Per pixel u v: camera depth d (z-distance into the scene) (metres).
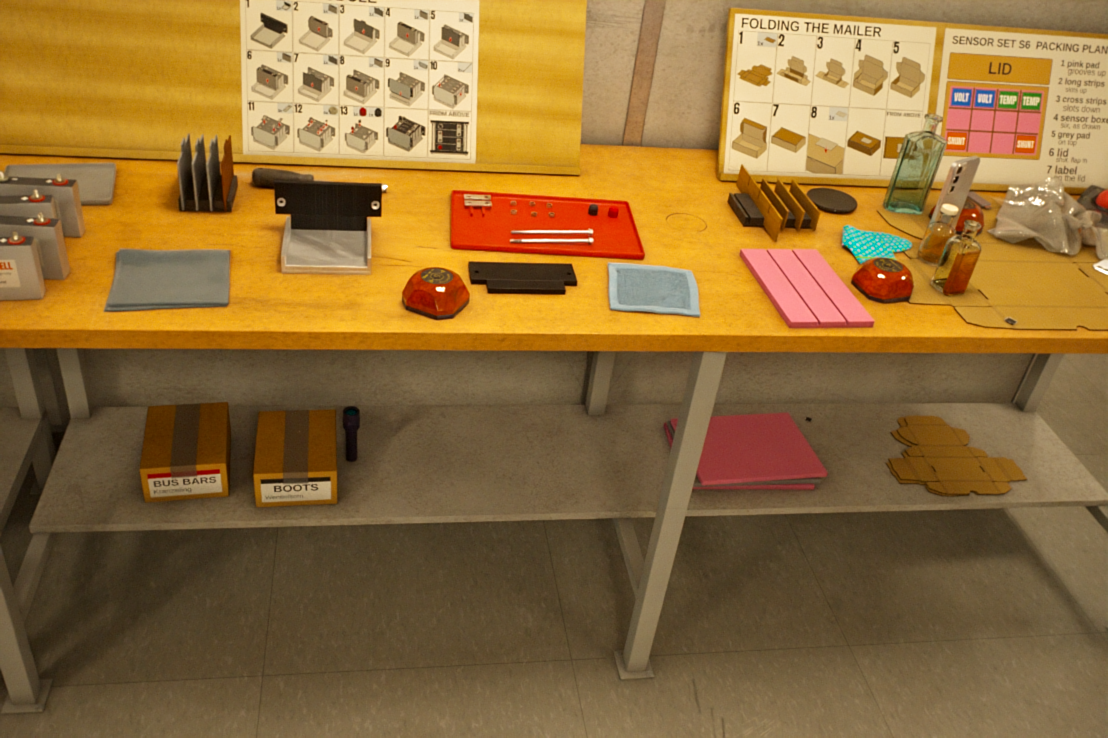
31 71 1.694
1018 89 2.014
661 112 2.019
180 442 1.983
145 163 1.735
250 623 2.002
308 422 2.076
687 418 1.626
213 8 1.724
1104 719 2.031
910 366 2.518
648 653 1.972
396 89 1.803
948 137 2.008
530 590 2.153
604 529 2.332
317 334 1.370
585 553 2.262
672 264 1.635
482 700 1.911
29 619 1.954
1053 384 3.067
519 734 1.858
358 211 1.582
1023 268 1.756
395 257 1.557
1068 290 1.704
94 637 1.935
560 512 2.064
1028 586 2.326
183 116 1.750
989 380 2.586
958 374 2.558
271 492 1.966
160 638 1.950
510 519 2.050
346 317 1.403
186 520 1.933
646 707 1.938
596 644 2.051
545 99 1.854
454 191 1.753
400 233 1.624
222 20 1.731
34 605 1.982
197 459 1.948
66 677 1.856
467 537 2.264
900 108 1.978
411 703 1.889
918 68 1.969
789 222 1.788
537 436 2.261
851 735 1.935
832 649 2.107
